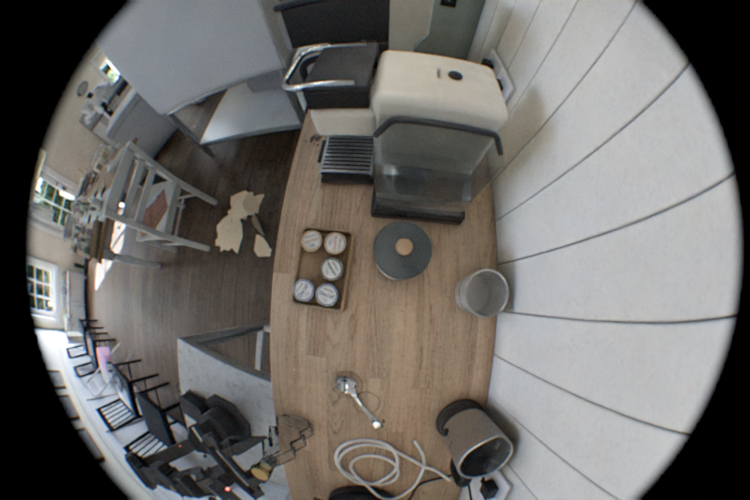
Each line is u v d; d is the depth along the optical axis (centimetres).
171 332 121.3
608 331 14.1
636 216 11.5
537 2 13.5
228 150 151.4
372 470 34.5
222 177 146.2
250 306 128.2
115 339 111.4
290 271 43.4
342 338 41.0
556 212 25.3
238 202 139.7
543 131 25.9
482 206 46.3
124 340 113.8
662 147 6.4
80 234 60.9
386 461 35.2
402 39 72.1
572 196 21.6
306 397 38.4
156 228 91.1
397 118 21.5
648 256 10.0
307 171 47.6
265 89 136.9
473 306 41.7
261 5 40.3
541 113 25.4
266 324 114.9
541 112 25.3
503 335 37.7
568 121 19.8
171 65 48.5
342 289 42.3
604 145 14.6
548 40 16.9
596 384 13.4
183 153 153.5
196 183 145.9
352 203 46.1
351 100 23.3
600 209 16.8
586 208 19.2
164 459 16.0
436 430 37.0
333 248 41.1
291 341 40.7
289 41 25.2
